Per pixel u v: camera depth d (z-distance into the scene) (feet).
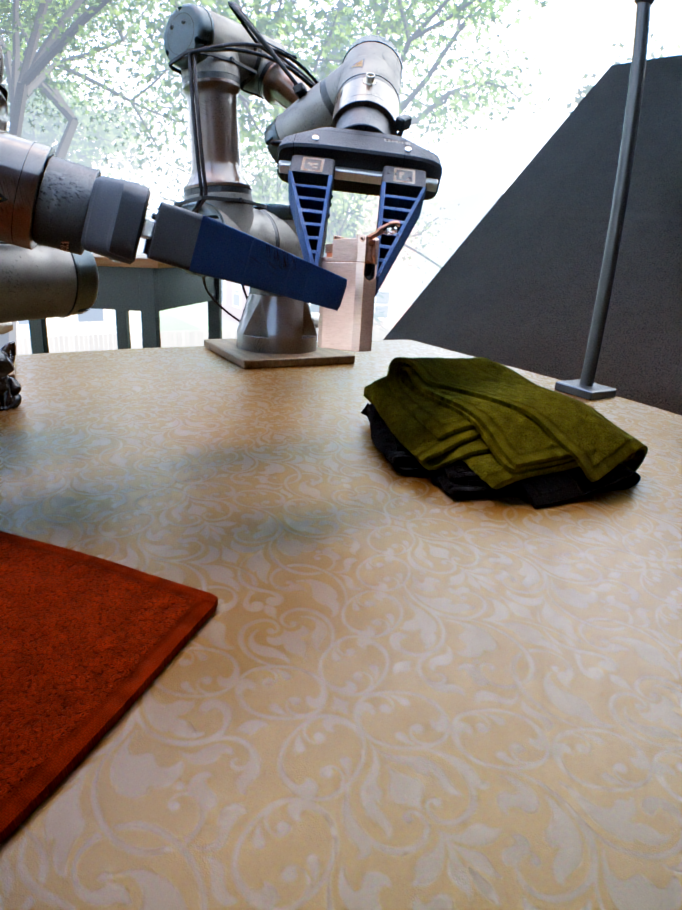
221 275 0.984
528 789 0.555
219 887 0.442
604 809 0.530
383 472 1.381
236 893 0.439
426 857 0.481
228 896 0.436
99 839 0.472
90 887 0.428
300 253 2.559
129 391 1.970
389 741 0.610
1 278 1.172
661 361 6.111
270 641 0.760
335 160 1.476
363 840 0.495
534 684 0.707
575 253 8.021
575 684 0.709
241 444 1.512
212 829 0.495
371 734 0.619
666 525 1.185
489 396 1.430
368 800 0.537
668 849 0.483
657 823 0.512
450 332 8.777
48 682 0.634
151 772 0.548
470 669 0.730
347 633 0.786
